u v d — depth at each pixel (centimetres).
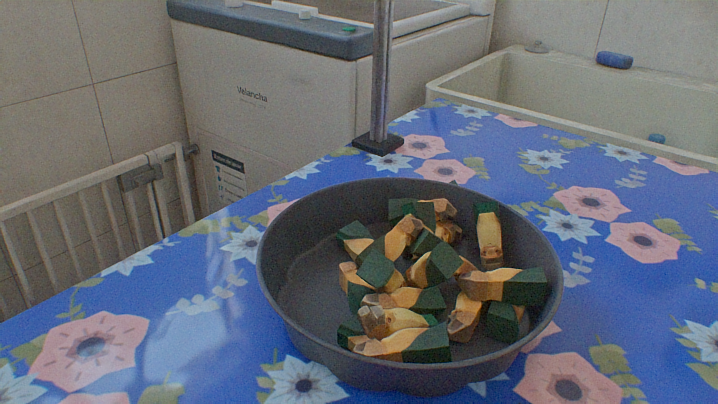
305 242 55.4
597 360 43.6
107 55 121.0
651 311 49.0
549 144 81.8
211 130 133.3
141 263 53.4
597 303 49.8
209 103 129.0
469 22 129.6
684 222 62.8
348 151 77.6
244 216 61.6
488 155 77.7
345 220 58.9
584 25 132.4
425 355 37.8
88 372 41.2
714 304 50.0
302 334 38.1
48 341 43.9
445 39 121.8
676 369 42.9
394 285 45.3
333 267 53.6
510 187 69.3
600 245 58.2
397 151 78.1
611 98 124.5
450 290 50.9
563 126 93.6
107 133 127.6
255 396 39.7
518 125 88.2
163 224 139.6
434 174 72.0
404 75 112.4
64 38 112.1
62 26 110.9
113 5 118.2
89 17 114.8
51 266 118.0
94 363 42.0
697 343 45.5
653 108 119.6
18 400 38.7
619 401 40.0
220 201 144.9
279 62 107.4
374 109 75.9
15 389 39.6
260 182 129.1
